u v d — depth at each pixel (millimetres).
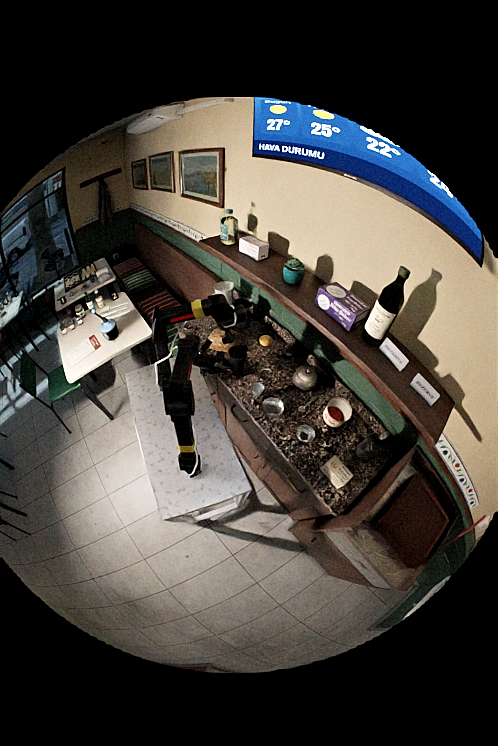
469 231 209
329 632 943
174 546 1504
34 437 1888
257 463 1533
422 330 653
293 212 839
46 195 1422
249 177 869
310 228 828
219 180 1001
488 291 305
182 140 932
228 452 1030
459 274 403
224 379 1233
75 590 1072
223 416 1645
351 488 932
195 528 1595
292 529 1471
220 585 1338
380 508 782
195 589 1307
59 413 2061
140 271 2662
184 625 1077
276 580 1360
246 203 1014
